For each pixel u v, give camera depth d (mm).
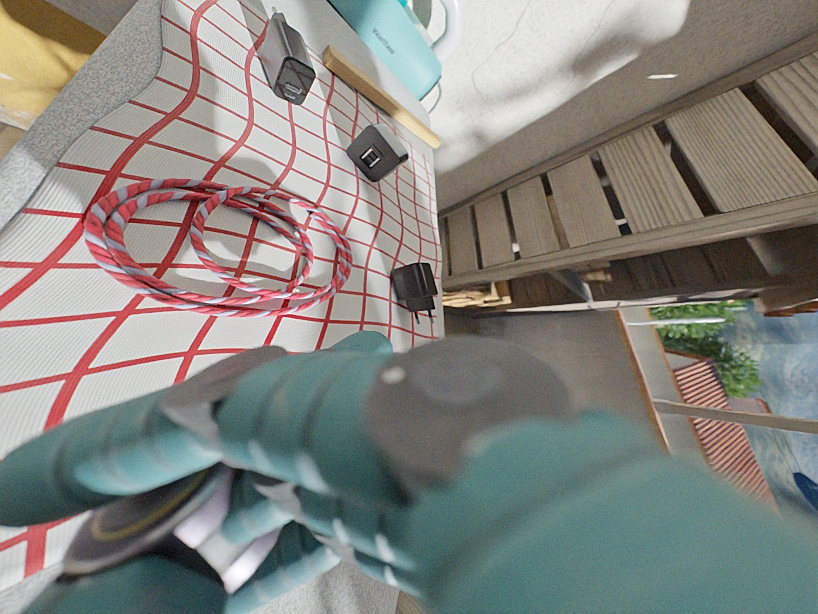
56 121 115
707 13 406
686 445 3113
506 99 551
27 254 99
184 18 170
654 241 508
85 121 122
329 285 191
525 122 609
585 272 1072
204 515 52
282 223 183
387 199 286
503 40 443
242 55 196
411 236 301
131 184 123
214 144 162
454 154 713
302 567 67
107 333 109
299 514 60
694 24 420
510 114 587
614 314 1535
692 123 514
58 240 105
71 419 50
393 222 282
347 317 202
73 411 97
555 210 725
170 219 135
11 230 98
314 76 196
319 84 254
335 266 207
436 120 603
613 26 423
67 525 89
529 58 471
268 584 65
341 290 205
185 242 137
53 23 420
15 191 101
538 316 1869
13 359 91
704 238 464
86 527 51
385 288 244
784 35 435
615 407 1433
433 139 402
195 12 177
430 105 565
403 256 279
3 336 90
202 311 131
